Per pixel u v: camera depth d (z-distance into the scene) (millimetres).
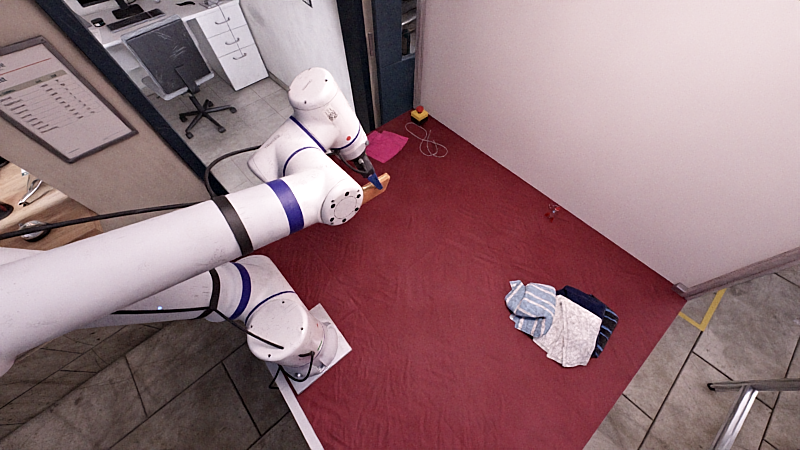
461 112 1365
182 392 1550
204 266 390
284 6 2005
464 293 1029
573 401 847
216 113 2834
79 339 1393
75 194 1033
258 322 700
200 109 2634
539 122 1077
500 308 997
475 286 1042
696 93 703
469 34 1096
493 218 1196
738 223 783
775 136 643
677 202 870
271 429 1451
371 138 1446
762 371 1528
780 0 542
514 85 1070
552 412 834
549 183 1200
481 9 1004
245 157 2495
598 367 892
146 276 342
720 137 714
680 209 874
